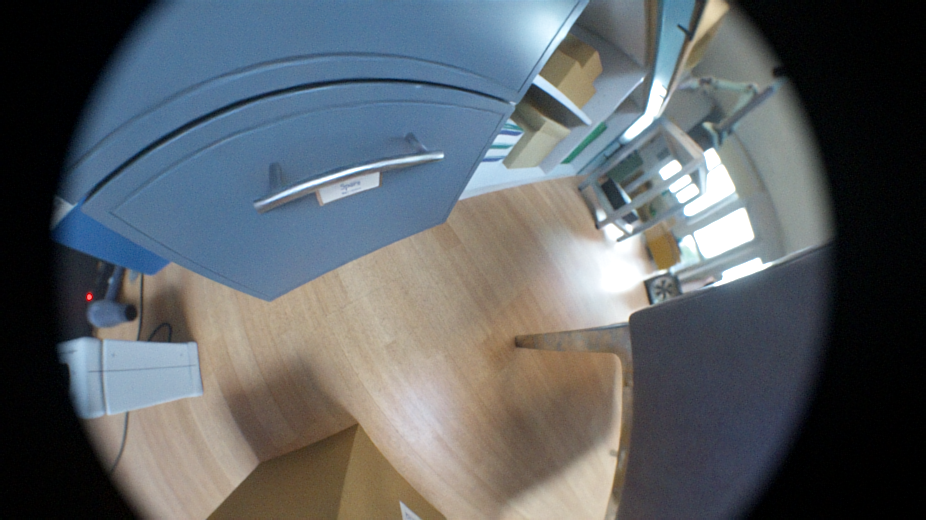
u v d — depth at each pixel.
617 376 0.548
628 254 1.098
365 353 0.315
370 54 0.071
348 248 0.303
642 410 0.114
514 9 0.058
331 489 0.092
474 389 0.356
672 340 0.109
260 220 0.131
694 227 1.495
